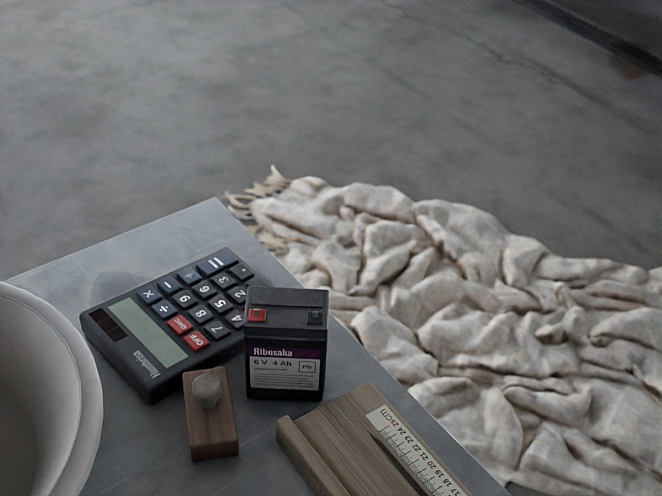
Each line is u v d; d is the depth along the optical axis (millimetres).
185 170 2327
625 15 3227
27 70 2708
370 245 2042
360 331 1819
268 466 673
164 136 2451
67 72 2709
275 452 683
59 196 2214
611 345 1840
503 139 2517
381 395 714
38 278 827
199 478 661
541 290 1991
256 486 658
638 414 1689
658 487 1589
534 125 2586
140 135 2450
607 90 2773
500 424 1660
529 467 1608
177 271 817
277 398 722
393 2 3219
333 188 2288
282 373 697
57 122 2483
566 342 1855
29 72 2699
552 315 1902
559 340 1838
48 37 2885
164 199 2224
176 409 712
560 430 1680
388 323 1837
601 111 2668
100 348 748
